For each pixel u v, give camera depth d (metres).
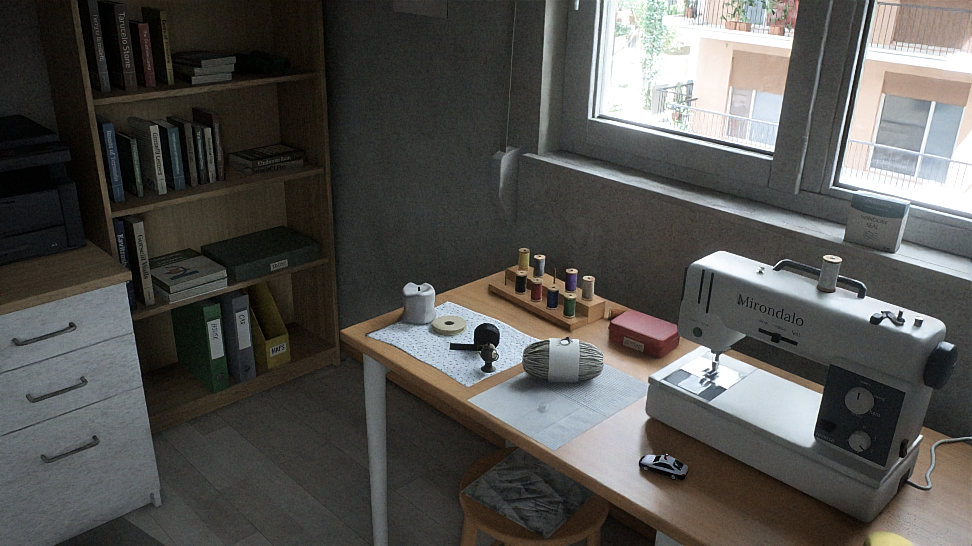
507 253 2.339
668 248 1.925
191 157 2.484
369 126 2.659
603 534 2.232
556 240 2.184
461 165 2.382
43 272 1.960
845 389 1.160
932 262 1.503
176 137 2.423
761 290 1.239
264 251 2.757
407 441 2.616
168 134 2.404
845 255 1.616
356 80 2.643
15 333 1.852
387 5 2.431
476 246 2.430
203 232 2.800
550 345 1.510
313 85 2.658
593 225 2.076
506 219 2.257
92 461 2.087
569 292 1.815
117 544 2.148
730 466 1.309
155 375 2.791
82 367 1.991
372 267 2.868
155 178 2.425
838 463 1.179
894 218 1.519
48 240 2.035
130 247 2.439
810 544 1.143
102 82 2.236
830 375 1.172
